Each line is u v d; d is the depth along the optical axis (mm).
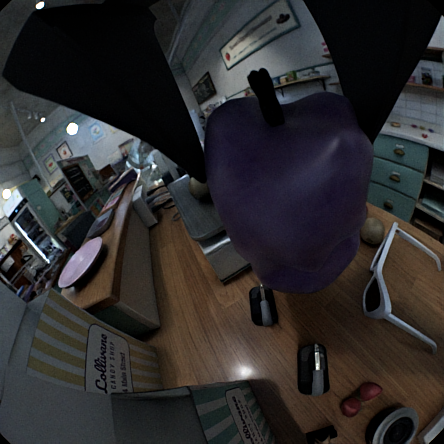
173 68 3601
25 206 1441
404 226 196
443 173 400
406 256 159
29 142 2456
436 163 486
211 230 219
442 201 489
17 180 2330
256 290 238
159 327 242
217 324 222
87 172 2460
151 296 285
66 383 51
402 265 155
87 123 3359
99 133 3684
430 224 610
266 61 1611
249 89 2153
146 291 278
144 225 516
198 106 4567
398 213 856
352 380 90
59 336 79
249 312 222
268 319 185
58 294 106
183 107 54
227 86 2783
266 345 174
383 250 155
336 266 86
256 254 60
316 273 84
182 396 106
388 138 684
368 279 176
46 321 75
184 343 209
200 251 369
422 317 83
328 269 85
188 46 2678
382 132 699
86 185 2271
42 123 2392
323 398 90
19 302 82
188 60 3201
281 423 83
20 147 2254
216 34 1807
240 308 232
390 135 650
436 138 364
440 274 95
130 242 333
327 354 132
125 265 257
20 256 1965
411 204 705
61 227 1966
